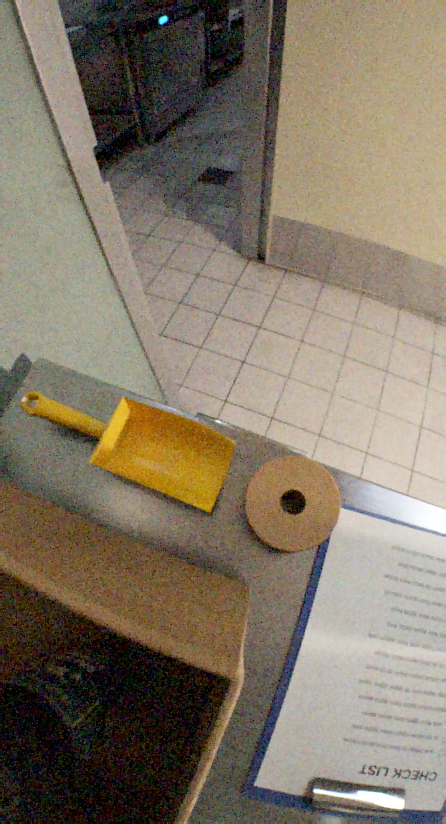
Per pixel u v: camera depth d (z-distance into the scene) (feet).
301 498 1.061
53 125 1.028
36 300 1.391
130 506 1.161
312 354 4.768
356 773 0.822
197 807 0.794
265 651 0.993
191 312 5.036
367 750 0.851
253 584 1.071
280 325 4.949
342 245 4.549
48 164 1.113
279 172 3.852
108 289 1.876
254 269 5.368
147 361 2.733
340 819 0.768
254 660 0.982
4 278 1.177
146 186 6.323
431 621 1.000
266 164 3.946
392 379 4.632
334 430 4.353
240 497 1.175
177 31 5.317
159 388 3.183
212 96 8.280
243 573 1.083
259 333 4.894
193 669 0.955
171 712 0.902
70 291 1.582
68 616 1.004
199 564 1.093
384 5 1.828
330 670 0.955
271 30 2.402
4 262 1.144
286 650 0.993
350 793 0.778
